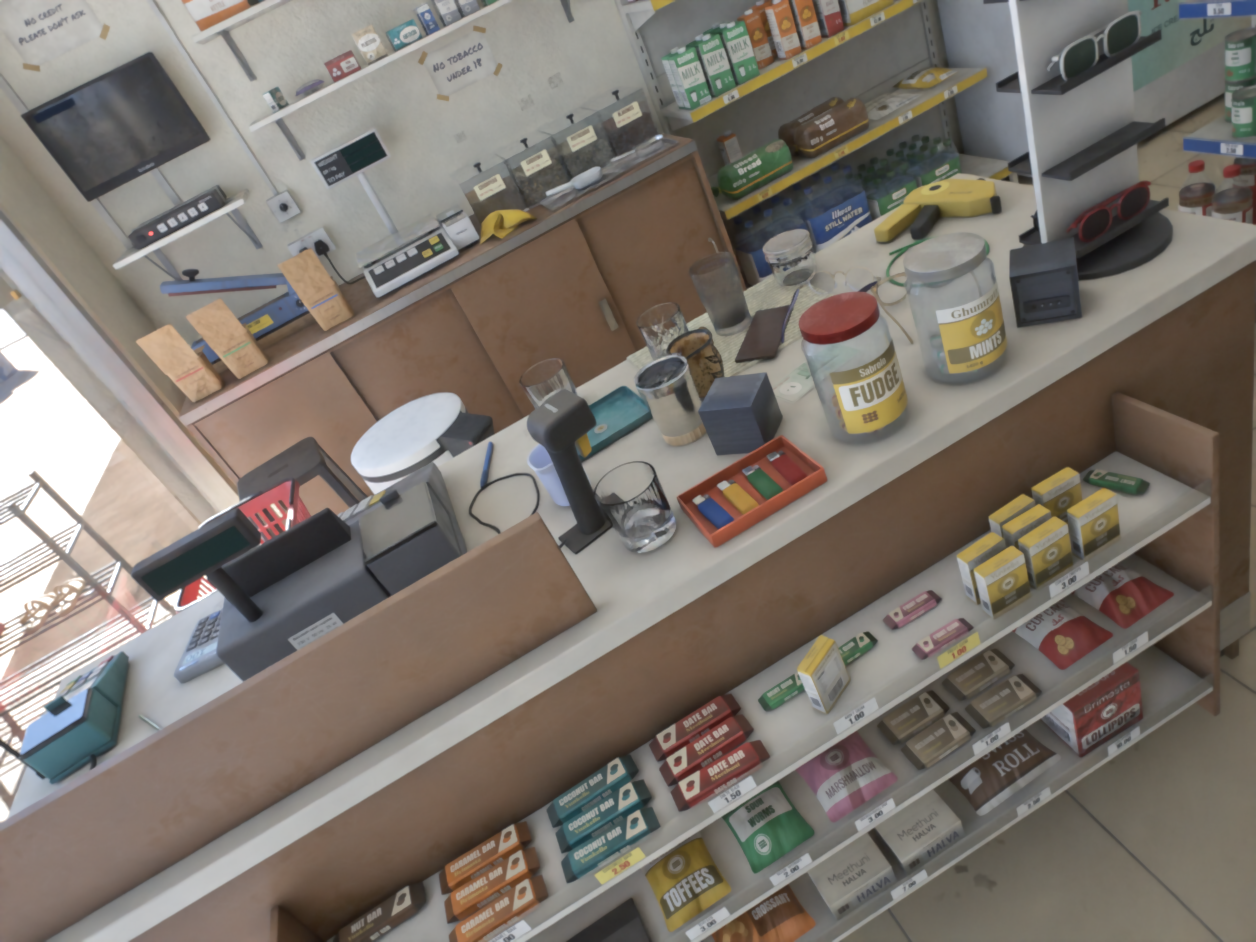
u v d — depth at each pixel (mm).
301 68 2793
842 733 1006
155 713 1225
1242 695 1539
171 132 2663
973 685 1193
